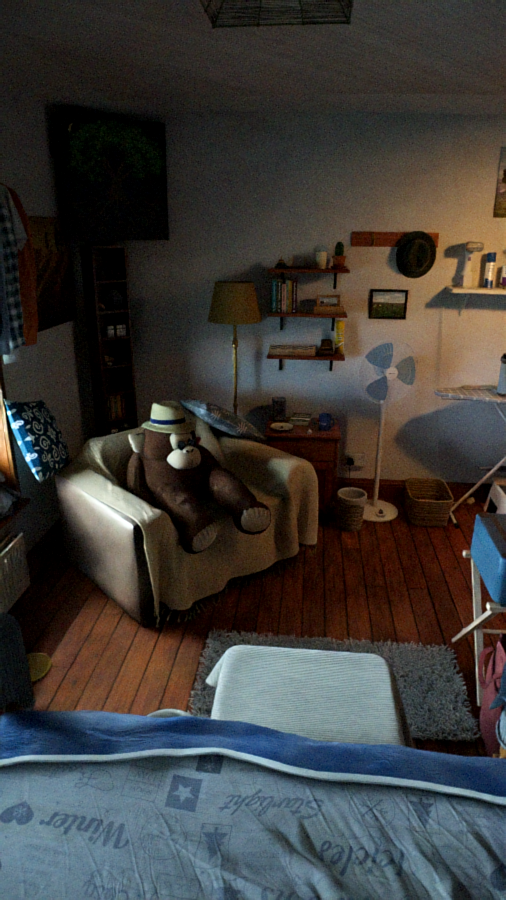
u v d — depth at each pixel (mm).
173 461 2866
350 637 2625
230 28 2029
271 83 2780
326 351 3637
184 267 3721
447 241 3488
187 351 3915
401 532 3642
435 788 1298
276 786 1325
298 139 3381
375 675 1806
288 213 3536
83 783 1327
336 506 3998
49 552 3343
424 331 3694
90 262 3397
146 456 2948
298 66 2494
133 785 1324
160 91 2927
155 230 3570
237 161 3462
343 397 3907
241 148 3433
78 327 3676
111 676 2429
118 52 2286
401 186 3409
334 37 2115
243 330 3823
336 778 1326
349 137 3347
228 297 3442
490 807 1263
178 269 3729
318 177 3444
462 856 1153
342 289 3660
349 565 3275
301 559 3338
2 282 2278
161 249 3696
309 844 1194
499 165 3296
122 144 3294
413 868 1132
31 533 3146
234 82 2763
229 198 3542
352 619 2807
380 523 3758
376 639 2662
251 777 1348
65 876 1119
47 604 2911
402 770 1344
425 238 3457
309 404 3951
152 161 3423
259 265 3665
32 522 3154
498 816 1241
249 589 3050
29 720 1481
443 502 3619
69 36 2083
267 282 3697
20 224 2377
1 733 1441
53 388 3353
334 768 1348
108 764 1379
